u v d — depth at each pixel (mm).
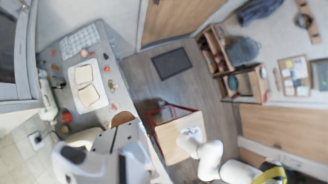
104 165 90
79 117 550
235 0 720
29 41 176
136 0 541
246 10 740
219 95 1788
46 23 338
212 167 436
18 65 136
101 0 427
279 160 864
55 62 514
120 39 969
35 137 348
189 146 642
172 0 642
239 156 1956
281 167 151
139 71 1522
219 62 1493
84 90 536
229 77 1462
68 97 536
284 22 474
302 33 335
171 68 1605
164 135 787
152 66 1557
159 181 640
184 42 1660
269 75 944
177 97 1628
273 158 1007
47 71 501
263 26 749
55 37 482
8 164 126
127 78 1490
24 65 159
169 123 794
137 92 1516
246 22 844
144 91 1535
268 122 1113
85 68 537
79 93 530
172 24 1048
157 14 782
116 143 151
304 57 404
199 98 1702
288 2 310
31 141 309
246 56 1005
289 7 331
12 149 178
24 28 146
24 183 151
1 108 72
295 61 527
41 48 469
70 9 368
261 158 1300
